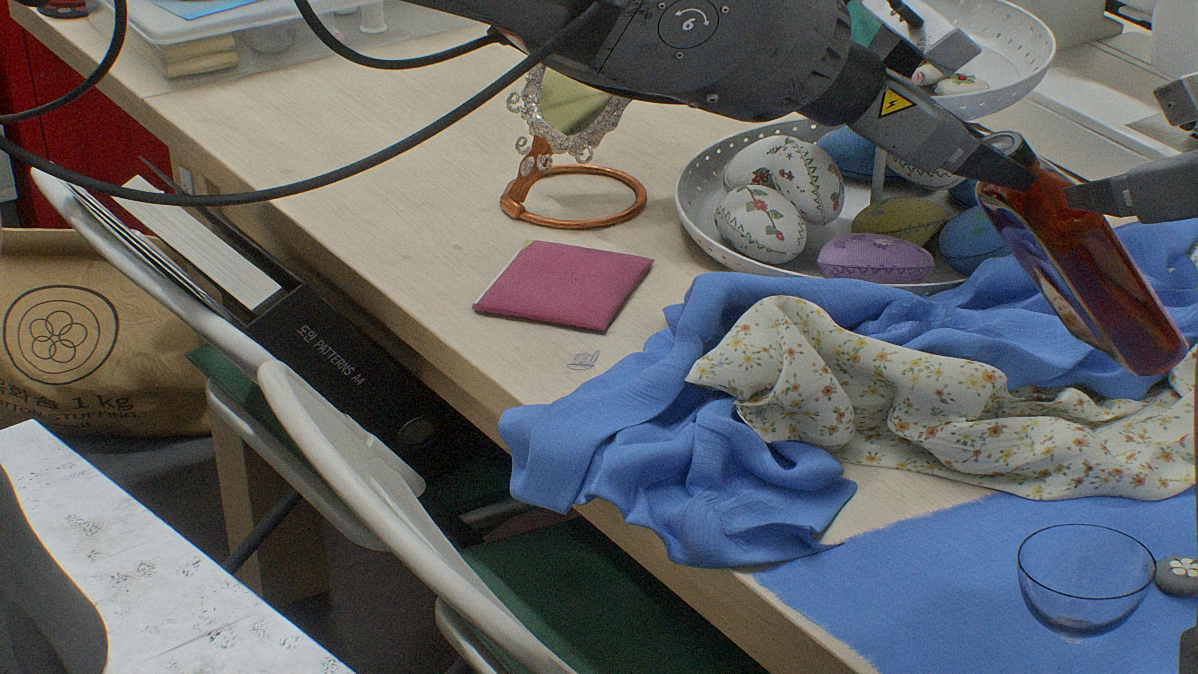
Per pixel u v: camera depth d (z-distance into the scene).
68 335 2.676
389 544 1.432
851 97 1.198
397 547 1.427
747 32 1.092
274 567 2.420
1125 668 1.376
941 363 1.535
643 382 1.598
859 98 1.199
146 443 2.747
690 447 1.535
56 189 1.843
